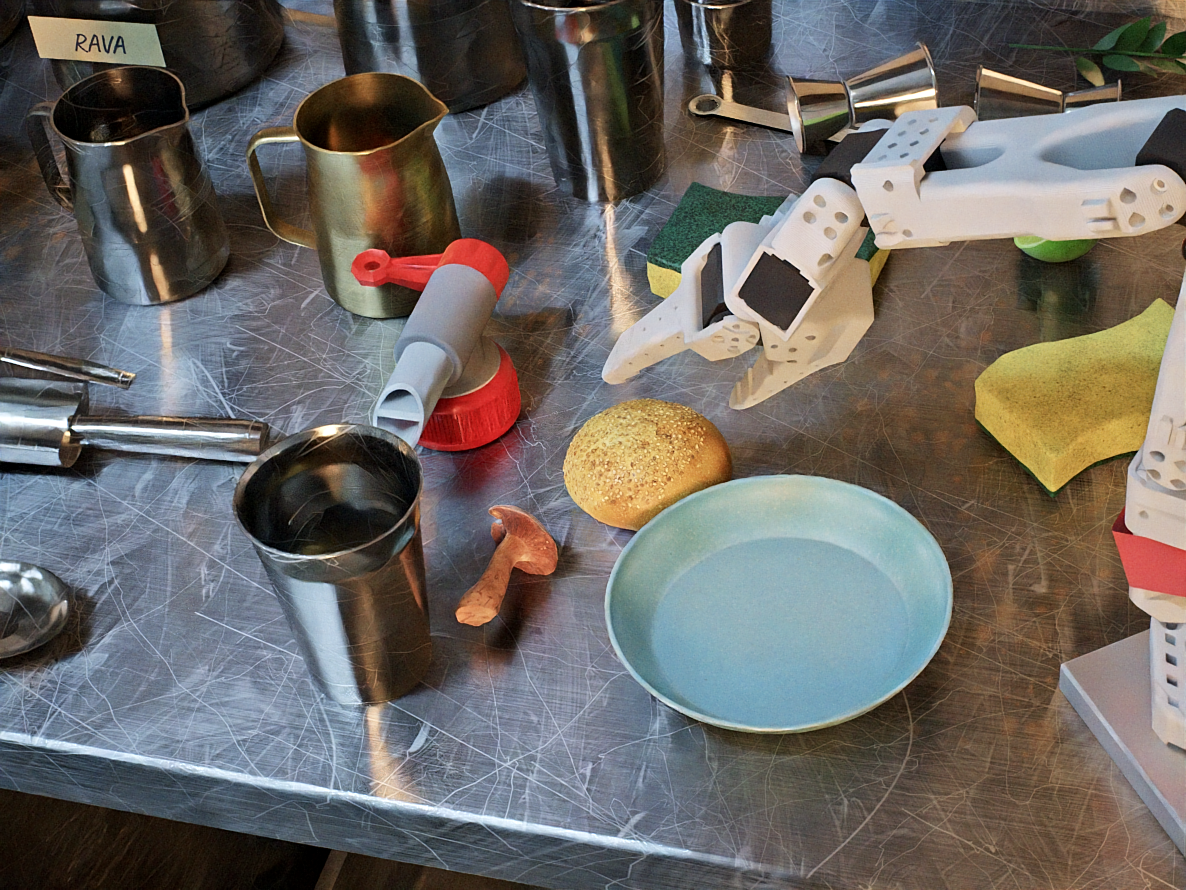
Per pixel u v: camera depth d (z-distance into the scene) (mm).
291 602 976
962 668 999
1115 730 943
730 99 1320
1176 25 1327
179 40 1335
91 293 1255
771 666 1004
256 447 1128
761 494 1060
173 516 1121
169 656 1055
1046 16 1347
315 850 1768
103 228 1208
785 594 1033
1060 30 1335
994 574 1036
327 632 982
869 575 1036
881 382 1135
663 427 1076
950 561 1045
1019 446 1071
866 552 1044
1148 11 1337
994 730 972
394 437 987
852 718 959
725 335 964
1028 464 1070
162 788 1019
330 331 1209
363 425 995
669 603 1037
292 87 1377
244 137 1345
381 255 1160
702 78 1338
